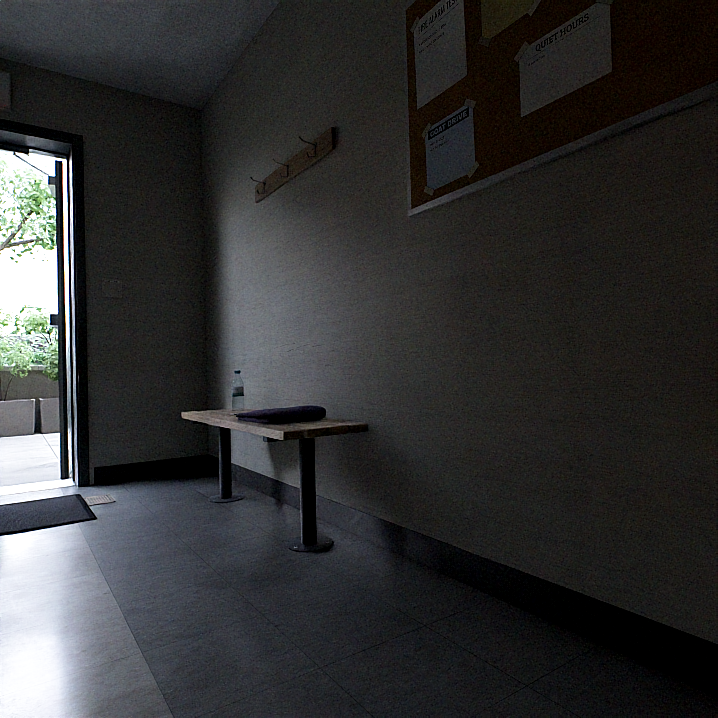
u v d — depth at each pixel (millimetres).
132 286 3238
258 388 2778
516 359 1371
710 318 992
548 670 1090
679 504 1043
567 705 977
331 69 2119
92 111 3138
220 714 977
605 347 1167
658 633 1076
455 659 1140
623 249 1130
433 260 1631
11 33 2685
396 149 1776
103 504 2602
